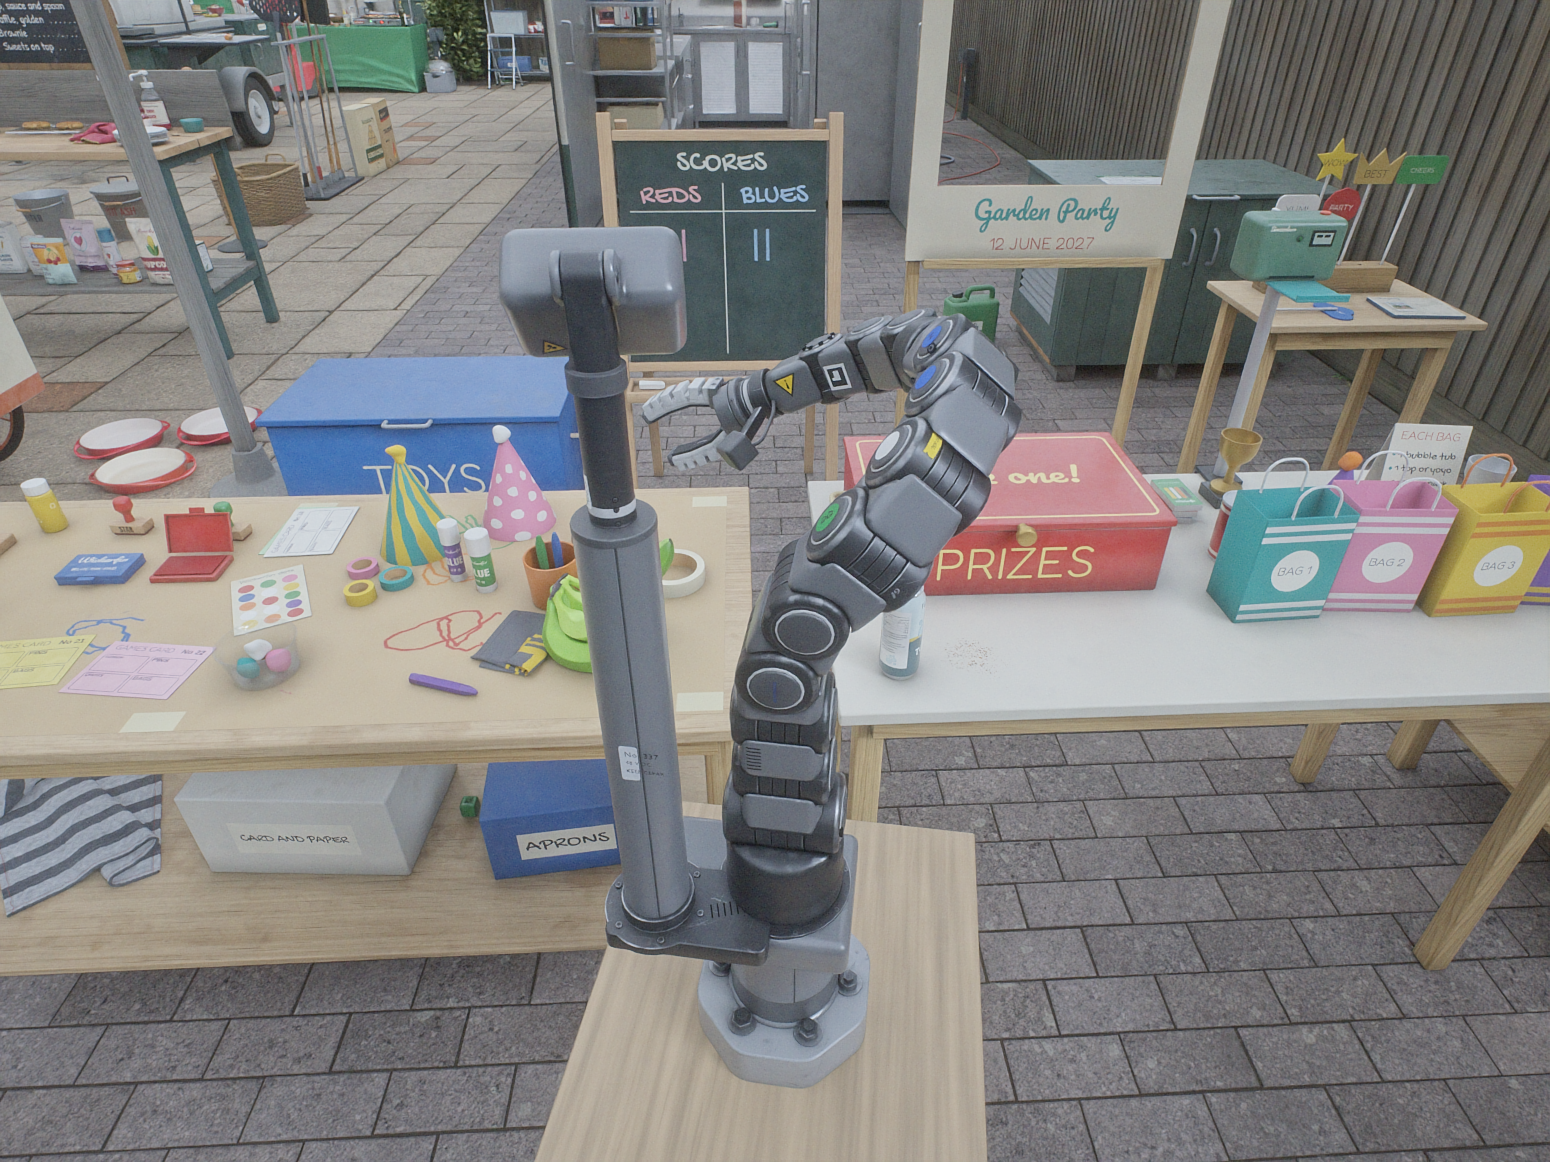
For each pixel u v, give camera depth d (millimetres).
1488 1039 1516
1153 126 5692
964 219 2529
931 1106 799
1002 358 597
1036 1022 1535
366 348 4147
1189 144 2452
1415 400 2723
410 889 1512
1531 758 1825
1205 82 2371
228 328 4358
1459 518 1233
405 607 1330
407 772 1516
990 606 1308
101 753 1090
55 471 3145
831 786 681
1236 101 4722
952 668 1193
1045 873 1786
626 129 2354
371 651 1246
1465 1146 1383
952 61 10952
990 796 1949
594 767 1540
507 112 10469
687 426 3477
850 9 5793
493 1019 1534
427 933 1444
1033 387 3817
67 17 3768
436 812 1640
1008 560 1299
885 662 1161
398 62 11652
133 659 1226
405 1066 1470
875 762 1254
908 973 904
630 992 886
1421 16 3440
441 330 4353
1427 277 3434
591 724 1130
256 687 1183
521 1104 1421
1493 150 3122
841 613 557
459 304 4681
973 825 1884
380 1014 1540
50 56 3840
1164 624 1275
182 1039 1502
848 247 5647
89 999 1559
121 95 2361
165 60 7434
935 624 1272
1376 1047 1504
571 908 1484
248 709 1148
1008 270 5251
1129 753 2059
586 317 469
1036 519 1273
